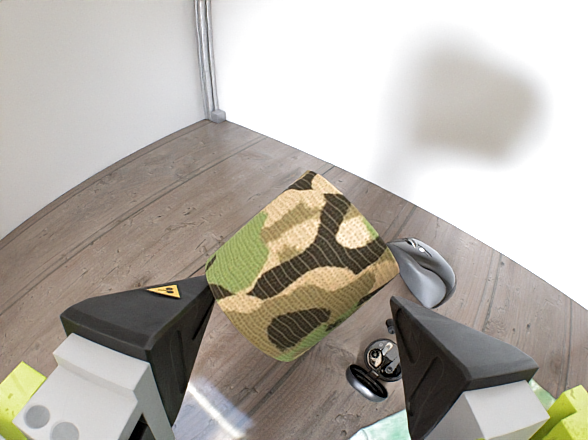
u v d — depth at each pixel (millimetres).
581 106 193
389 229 419
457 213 414
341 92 439
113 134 507
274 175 510
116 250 367
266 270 79
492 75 265
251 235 87
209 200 454
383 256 78
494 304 316
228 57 554
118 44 407
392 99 387
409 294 335
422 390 64
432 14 268
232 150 573
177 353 64
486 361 51
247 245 85
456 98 319
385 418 223
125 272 341
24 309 268
